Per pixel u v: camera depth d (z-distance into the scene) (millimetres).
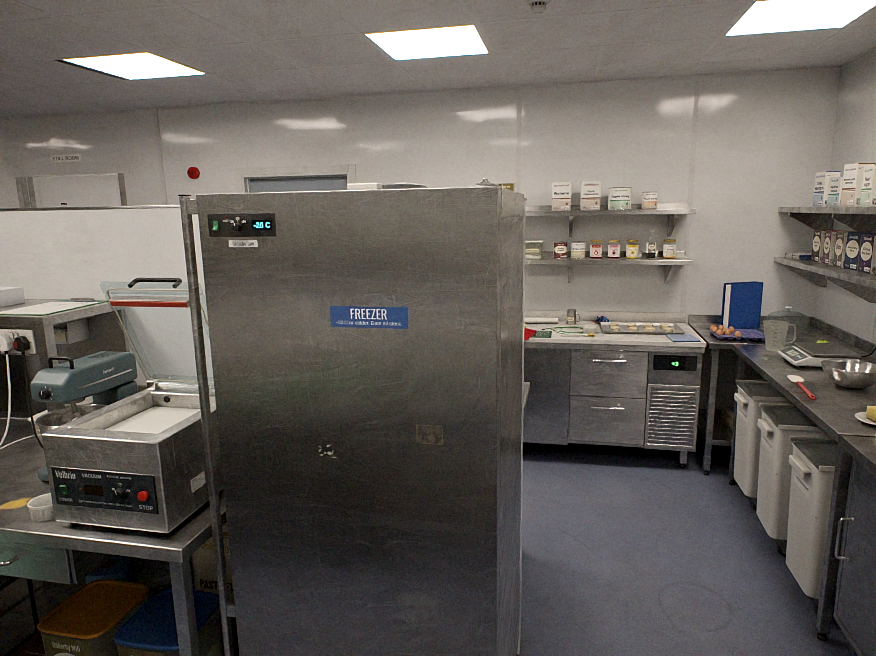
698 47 3361
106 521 1605
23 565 1691
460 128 4477
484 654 1505
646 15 2780
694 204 4235
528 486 3816
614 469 4041
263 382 1488
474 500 1428
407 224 1332
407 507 1470
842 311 3779
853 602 2187
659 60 3646
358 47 3237
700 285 4332
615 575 2880
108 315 2436
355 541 1521
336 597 1567
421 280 1350
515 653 2158
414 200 1318
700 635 2468
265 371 1481
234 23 2790
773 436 2932
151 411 1907
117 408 1807
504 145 4433
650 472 3985
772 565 2937
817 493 2438
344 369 1434
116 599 1954
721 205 4199
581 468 4065
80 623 1842
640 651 2386
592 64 3718
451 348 1366
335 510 1516
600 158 4309
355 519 1508
